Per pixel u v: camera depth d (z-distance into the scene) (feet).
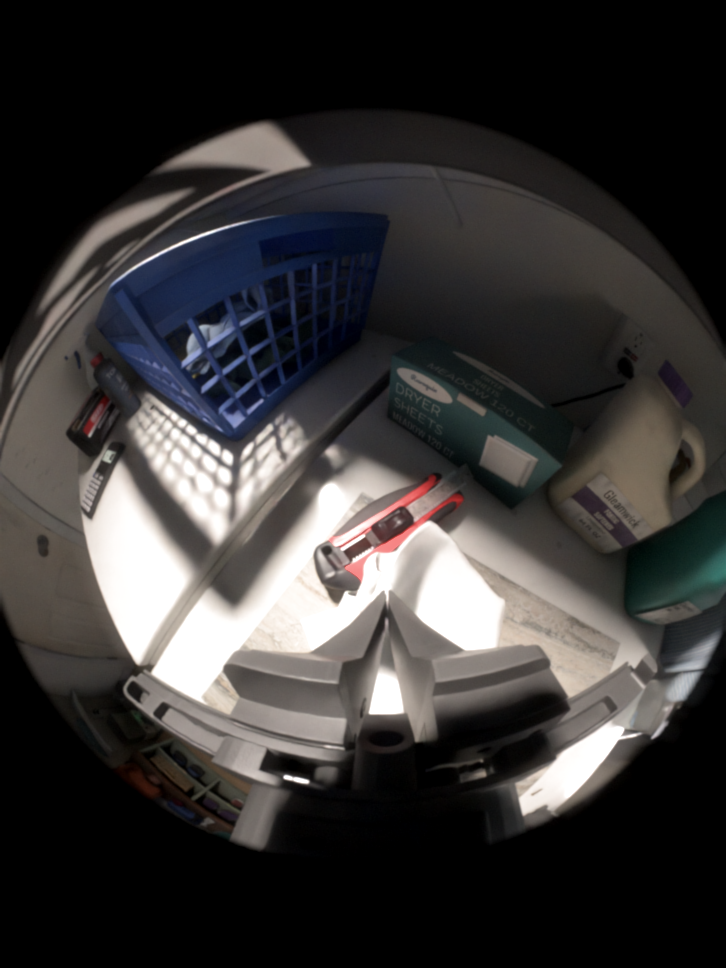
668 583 0.295
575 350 0.895
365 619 0.267
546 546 0.698
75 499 1.215
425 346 0.735
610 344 0.647
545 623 0.559
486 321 1.161
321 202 0.797
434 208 0.640
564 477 0.679
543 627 0.554
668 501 0.308
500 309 1.034
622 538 0.522
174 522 0.757
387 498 0.716
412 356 0.698
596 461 0.512
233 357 0.904
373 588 0.564
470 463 0.789
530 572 0.660
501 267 0.796
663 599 0.298
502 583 0.643
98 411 0.898
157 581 0.637
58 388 0.634
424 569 0.585
